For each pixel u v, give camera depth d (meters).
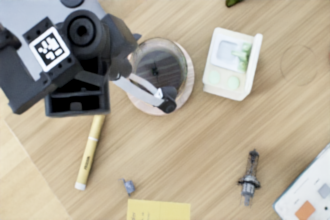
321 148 1.116
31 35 0.665
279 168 1.114
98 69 0.723
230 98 1.123
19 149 1.859
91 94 0.724
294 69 1.125
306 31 1.130
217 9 1.133
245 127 1.119
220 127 1.119
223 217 1.109
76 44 0.703
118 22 0.816
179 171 1.115
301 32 1.130
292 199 1.063
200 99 1.123
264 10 1.133
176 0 1.134
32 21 1.720
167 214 1.110
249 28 1.131
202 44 1.129
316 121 1.119
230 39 1.030
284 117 1.120
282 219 1.102
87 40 0.687
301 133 1.118
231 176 1.114
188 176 1.114
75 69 0.690
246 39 1.034
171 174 1.115
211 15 1.132
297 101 1.122
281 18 1.131
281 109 1.121
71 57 0.664
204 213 1.110
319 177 1.065
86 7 1.721
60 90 0.722
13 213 1.847
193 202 1.111
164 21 1.132
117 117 1.122
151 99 0.923
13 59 0.678
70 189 1.114
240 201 1.085
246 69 1.029
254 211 1.110
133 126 1.120
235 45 1.040
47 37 0.665
